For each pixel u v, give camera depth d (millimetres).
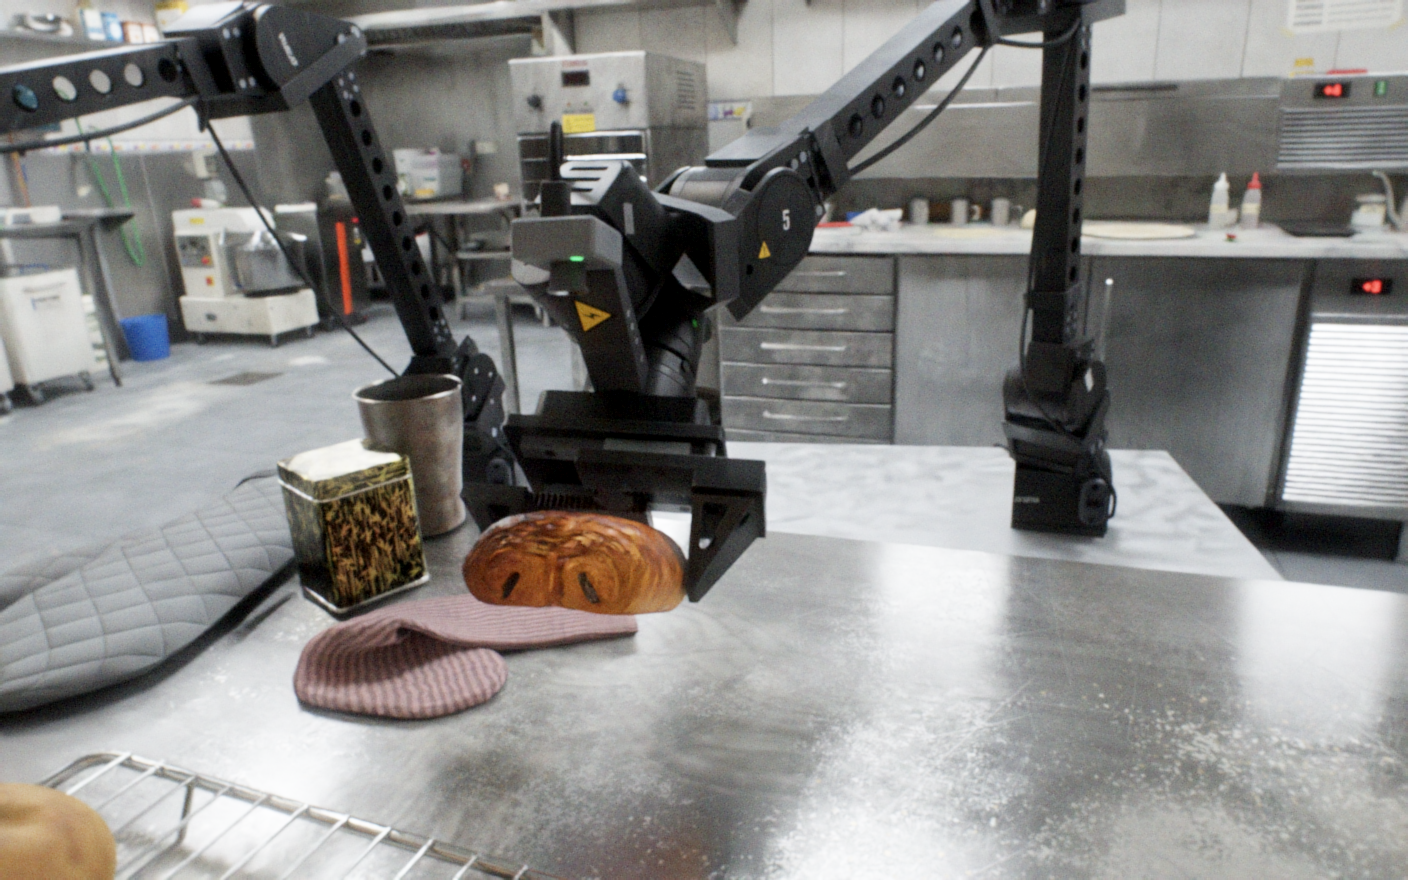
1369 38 2669
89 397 4653
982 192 3087
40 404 4509
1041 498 932
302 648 534
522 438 427
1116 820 380
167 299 5866
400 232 872
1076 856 362
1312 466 2386
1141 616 541
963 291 2507
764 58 3227
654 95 2803
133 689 496
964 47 636
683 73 3013
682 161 3067
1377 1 2634
